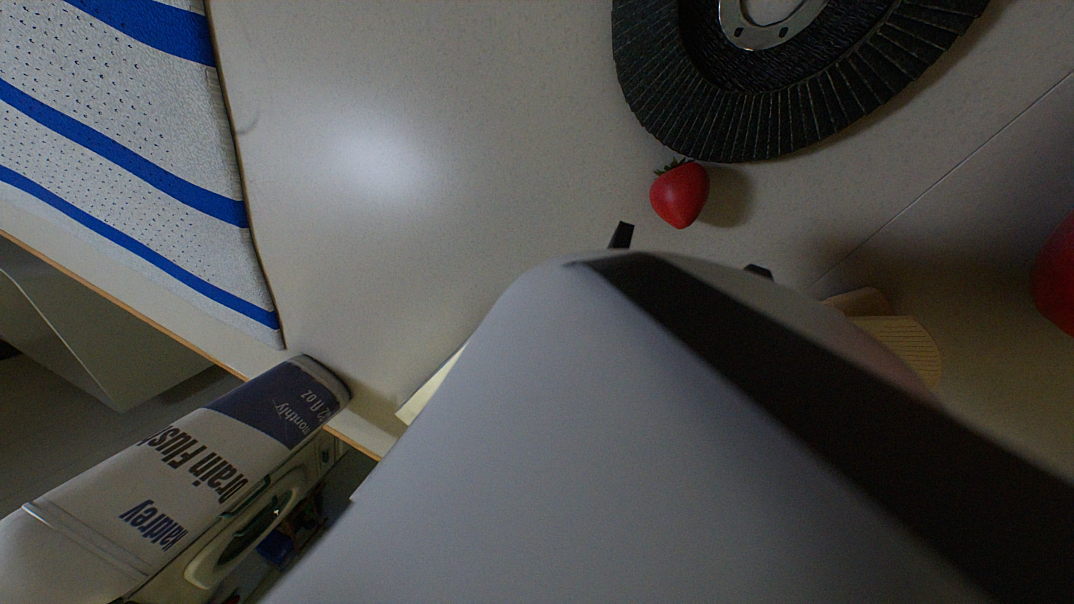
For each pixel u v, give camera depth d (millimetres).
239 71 159
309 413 254
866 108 88
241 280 251
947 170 96
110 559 154
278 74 153
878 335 104
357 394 294
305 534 4303
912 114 92
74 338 643
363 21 128
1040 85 82
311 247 210
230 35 151
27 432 770
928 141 94
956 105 89
